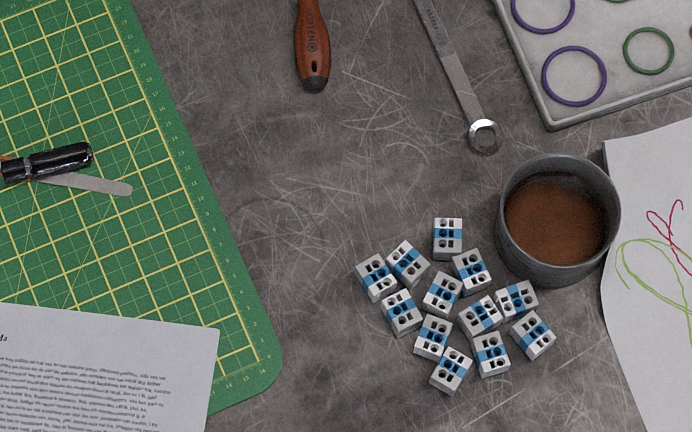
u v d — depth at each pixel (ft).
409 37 3.667
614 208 3.356
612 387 3.398
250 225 3.518
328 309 3.455
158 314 3.438
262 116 3.603
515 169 3.561
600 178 3.370
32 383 3.387
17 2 3.682
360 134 3.589
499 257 3.493
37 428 3.353
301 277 3.479
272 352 3.410
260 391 3.382
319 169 3.561
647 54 3.642
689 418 3.372
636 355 3.419
